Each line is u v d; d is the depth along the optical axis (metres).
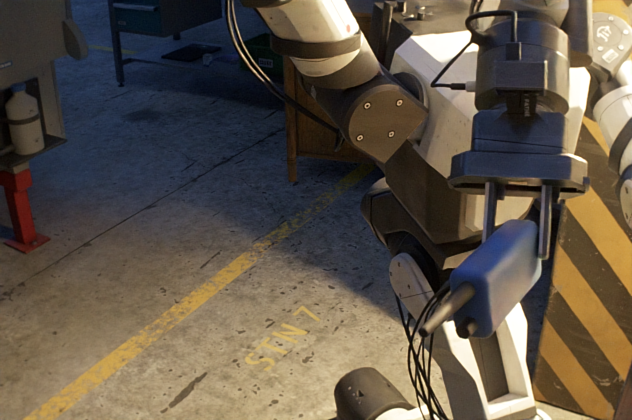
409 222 1.217
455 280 0.546
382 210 1.297
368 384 1.665
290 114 3.280
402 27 1.043
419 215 1.105
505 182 0.627
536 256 0.612
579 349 1.945
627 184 0.960
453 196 1.033
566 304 1.913
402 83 0.985
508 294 0.566
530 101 0.600
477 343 1.219
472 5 0.693
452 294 0.526
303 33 0.805
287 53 0.828
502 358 1.233
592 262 1.824
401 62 1.007
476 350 1.216
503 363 1.233
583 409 2.014
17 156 2.545
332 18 0.807
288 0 0.759
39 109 2.680
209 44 5.012
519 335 1.200
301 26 0.797
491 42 0.649
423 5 1.111
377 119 0.907
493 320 0.545
